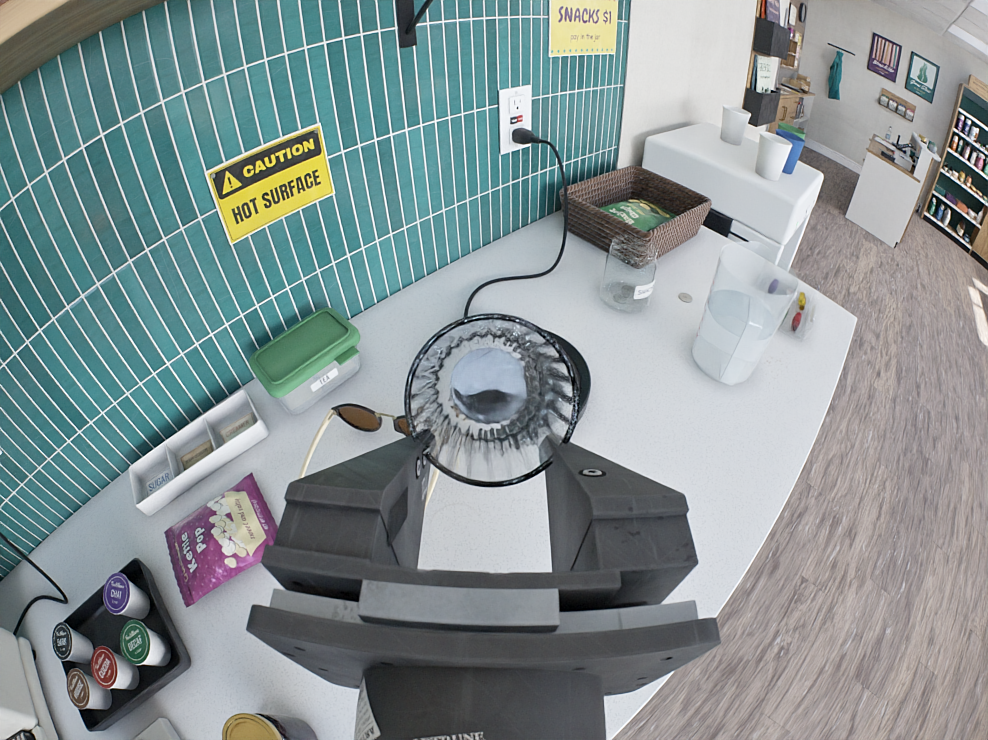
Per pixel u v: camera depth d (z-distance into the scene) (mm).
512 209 769
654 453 480
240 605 357
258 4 288
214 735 252
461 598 80
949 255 2839
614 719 291
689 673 984
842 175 3889
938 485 1244
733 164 777
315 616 74
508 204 754
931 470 1304
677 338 604
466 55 508
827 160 4236
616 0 592
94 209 288
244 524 397
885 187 2491
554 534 152
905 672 762
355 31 386
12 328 253
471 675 72
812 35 3391
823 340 601
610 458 478
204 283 444
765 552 1215
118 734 212
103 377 383
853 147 3957
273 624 71
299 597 81
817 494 1333
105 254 324
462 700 68
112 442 426
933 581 962
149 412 459
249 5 281
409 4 398
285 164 435
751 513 419
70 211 265
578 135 769
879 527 1189
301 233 510
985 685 513
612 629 80
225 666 308
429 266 709
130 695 252
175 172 343
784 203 699
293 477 465
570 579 84
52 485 358
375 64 434
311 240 528
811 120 4243
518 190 750
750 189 742
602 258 738
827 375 549
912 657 790
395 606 78
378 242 610
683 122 1014
